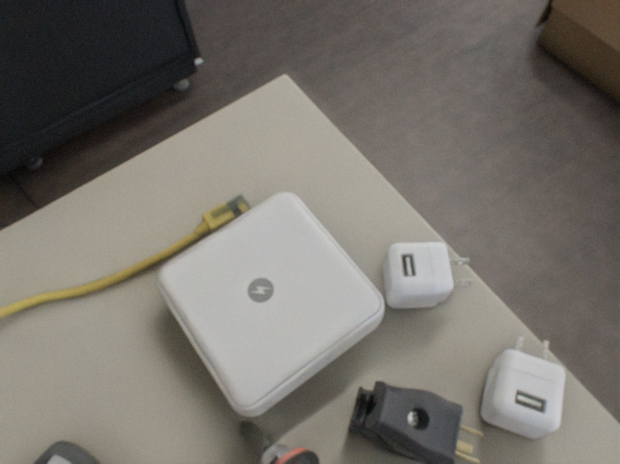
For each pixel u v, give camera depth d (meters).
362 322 0.273
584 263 1.177
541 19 1.464
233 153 0.363
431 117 1.399
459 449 0.262
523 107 1.397
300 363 0.262
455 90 1.438
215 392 0.287
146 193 0.352
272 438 0.274
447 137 1.364
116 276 0.317
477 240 1.219
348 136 1.384
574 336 1.101
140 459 0.273
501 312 0.299
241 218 0.305
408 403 0.239
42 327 0.310
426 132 1.376
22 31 1.088
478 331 0.294
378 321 0.280
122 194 0.352
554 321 1.119
